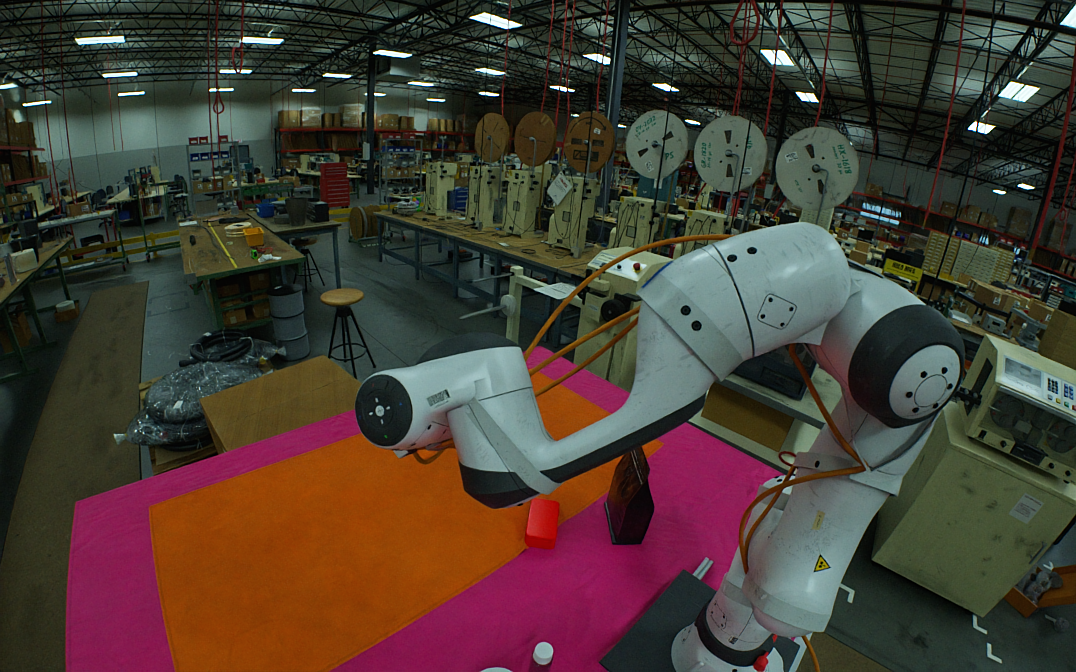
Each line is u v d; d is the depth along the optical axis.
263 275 3.176
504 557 0.841
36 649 0.852
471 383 0.392
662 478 1.103
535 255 3.937
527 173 4.313
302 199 4.004
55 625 0.971
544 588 0.776
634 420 0.350
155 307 3.984
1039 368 1.117
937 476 1.385
